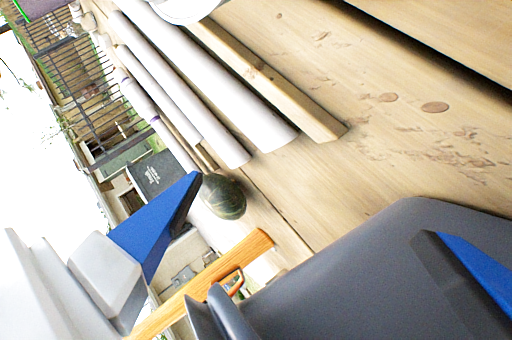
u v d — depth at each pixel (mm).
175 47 155
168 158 2242
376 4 64
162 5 76
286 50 98
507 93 56
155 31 167
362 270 65
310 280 69
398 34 67
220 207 206
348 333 55
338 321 58
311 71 93
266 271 2300
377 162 90
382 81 73
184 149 313
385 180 91
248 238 245
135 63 290
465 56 55
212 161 260
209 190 216
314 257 78
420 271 60
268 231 234
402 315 54
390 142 81
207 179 226
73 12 458
